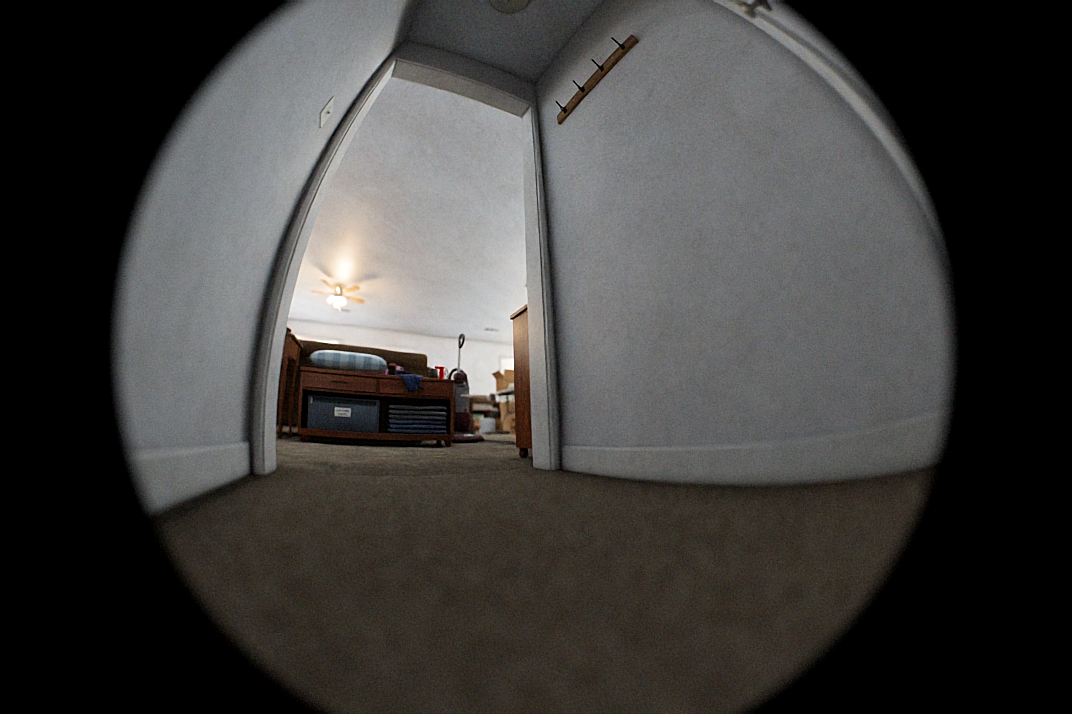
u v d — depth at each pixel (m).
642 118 0.770
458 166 2.388
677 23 0.567
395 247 3.557
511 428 4.882
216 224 0.294
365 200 2.618
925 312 0.179
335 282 4.233
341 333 6.122
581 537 0.355
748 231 0.502
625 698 0.079
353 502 0.471
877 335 0.268
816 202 0.357
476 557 0.297
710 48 0.491
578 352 0.991
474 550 0.318
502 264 4.231
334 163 0.836
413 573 0.240
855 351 0.306
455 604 0.191
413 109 1.708
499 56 1.368
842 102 0.235
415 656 0.115
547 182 1.296
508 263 4.212
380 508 0.461
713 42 0.475
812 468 0.340
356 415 1.811
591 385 0.918
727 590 0.162
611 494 0.580
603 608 0.181
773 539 0.218
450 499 0.579
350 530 0.329
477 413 7.387
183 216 0.194
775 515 0.277
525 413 1.403
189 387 0.271
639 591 0.199
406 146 2.060
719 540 0.263
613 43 0.884
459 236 3.489
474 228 3.357
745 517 0.306
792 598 0.113
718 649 0.098
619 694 0.083
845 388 0.317
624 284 0.832
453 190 2.696
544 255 1.176
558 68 1.330
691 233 0.635
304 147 0.586
